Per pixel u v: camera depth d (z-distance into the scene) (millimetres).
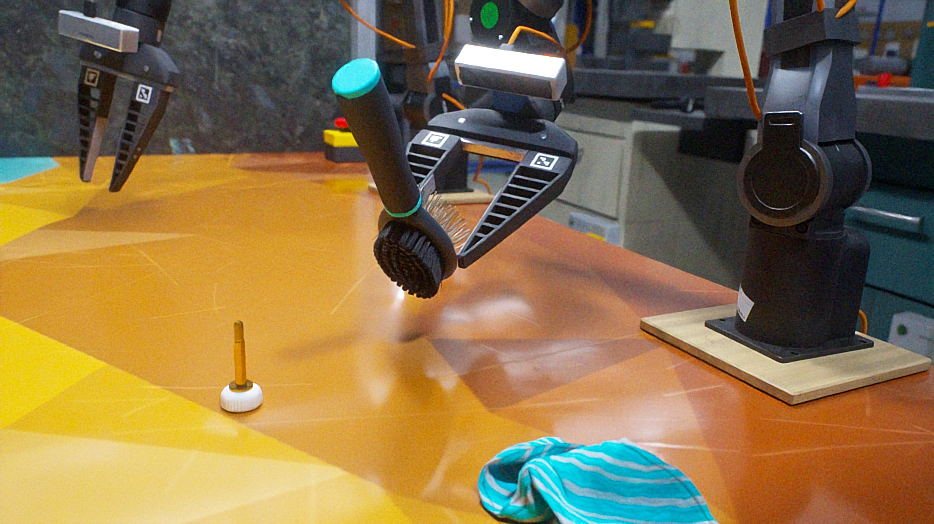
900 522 344
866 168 518
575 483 325
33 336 514
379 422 415
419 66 1022
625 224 2092
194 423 405
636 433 416
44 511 324
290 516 328
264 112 1448
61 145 1300
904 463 397
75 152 1313
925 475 386
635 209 2094
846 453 404
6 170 1150
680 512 327
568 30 6087
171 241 778
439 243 485
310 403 434
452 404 440
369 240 820
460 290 657
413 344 529
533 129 609
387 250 488
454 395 452
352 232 853
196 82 1377
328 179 1202
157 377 459
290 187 1116
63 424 398
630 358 522
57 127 1291
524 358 513
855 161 509
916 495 367
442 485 357
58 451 372
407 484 356
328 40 1471
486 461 380
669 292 679
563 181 571
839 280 524
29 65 1249
